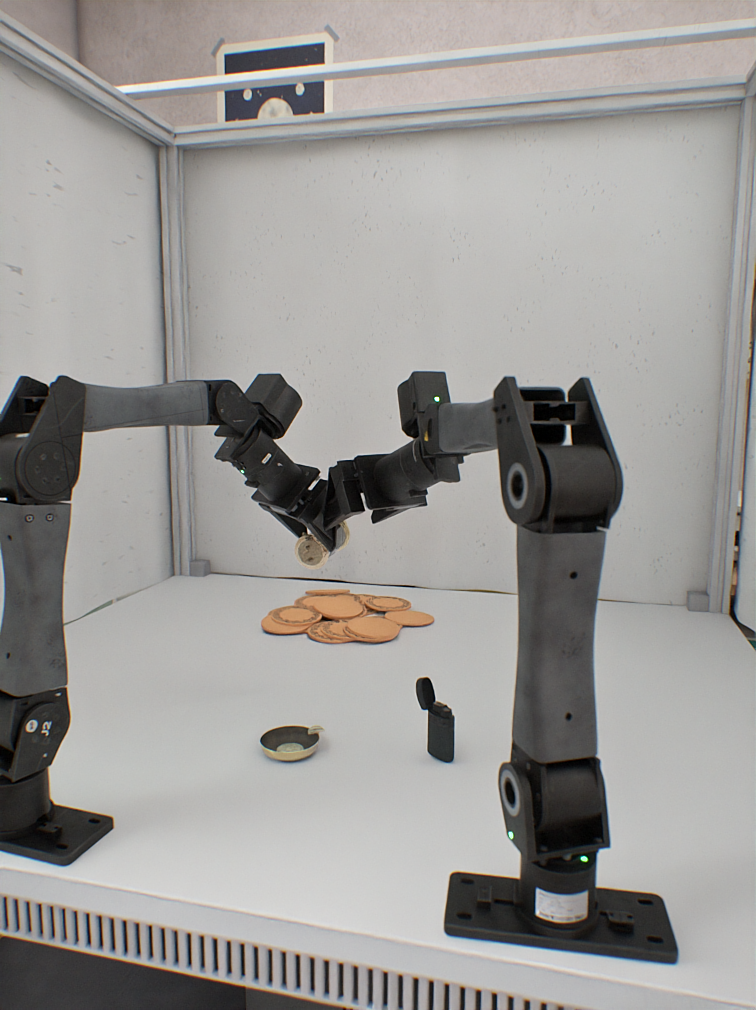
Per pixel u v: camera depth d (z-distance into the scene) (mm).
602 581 1668
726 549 1548
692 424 1574
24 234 1341
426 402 906
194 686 1166
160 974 1234
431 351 1687
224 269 1783
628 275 1565
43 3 2495
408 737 996
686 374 1563
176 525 1853
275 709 1082
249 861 731
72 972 1238
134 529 1712
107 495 1622
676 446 1586
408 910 662
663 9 2142
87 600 1552
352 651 1327
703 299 1537
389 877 708
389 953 615
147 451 1743
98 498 1586
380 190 1668
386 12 2357
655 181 1526
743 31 1253
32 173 1354
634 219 1547
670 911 663
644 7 2155
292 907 666
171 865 724
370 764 923
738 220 1457
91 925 669
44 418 728
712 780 888
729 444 1526
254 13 2475
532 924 625
